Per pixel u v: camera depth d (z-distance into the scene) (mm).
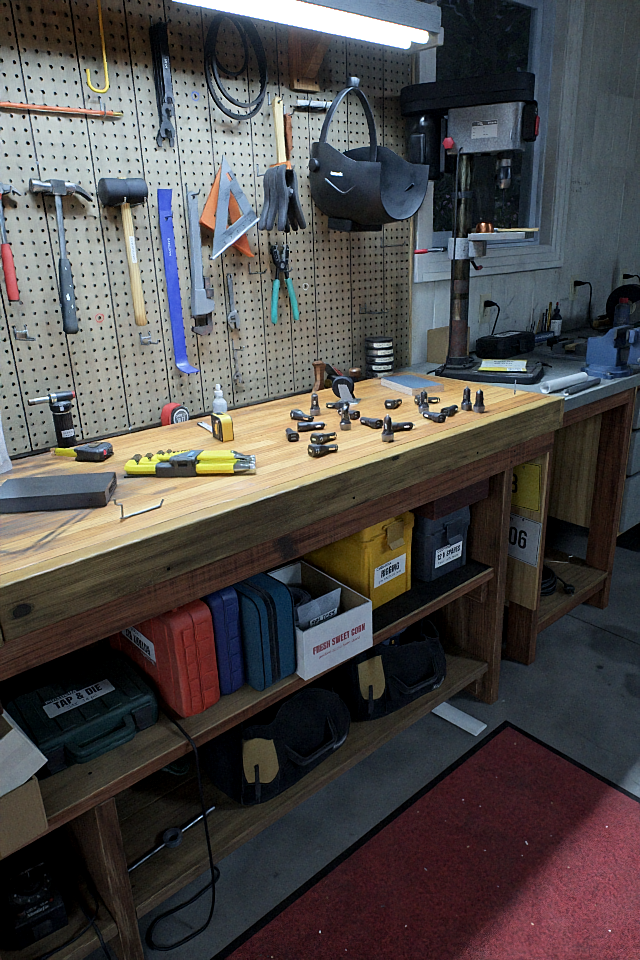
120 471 1377
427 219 2326
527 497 2016
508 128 1913
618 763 1792
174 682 1294
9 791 1042
